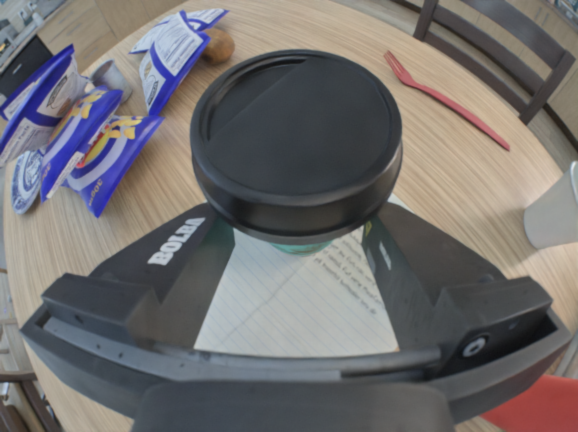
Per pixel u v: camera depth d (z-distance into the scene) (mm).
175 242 79
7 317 933
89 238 222
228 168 77
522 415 68
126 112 281
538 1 460
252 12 342
